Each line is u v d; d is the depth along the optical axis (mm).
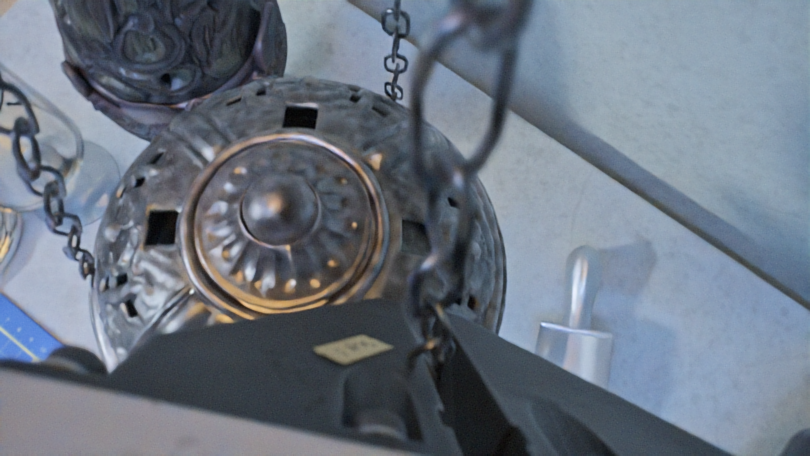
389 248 129
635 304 386
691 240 396
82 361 52
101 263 138
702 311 386
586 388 85
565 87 407
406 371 72
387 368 71
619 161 444
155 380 52
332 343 74
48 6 421
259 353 65
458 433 82
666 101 354
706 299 388
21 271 381
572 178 403
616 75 363
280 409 53
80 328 375
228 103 146
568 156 407
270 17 295
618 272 390
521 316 383
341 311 94
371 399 67
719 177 384
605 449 65
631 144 415
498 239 162
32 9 421
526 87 438
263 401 53
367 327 88
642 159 422
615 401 82
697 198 420
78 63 285
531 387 79
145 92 286
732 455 72
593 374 365
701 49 304
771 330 384
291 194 109
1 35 416
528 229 395
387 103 155
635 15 312
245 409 51
